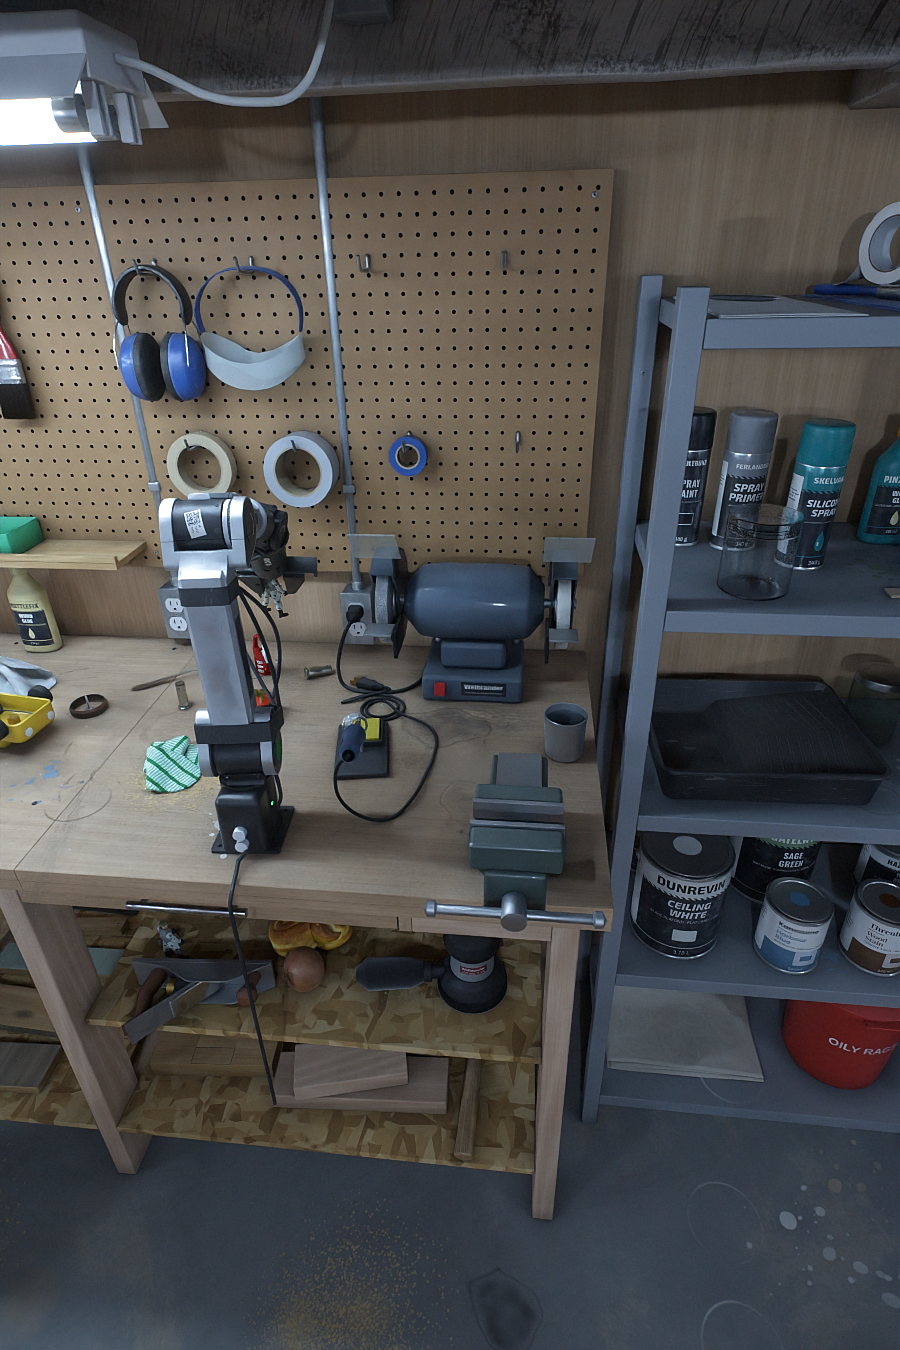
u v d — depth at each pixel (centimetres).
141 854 95.7
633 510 123.5
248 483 129.4
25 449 130.7
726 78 97.8
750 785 112.1
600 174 102.2
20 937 113.2
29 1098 143.0
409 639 144.3
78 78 58.1
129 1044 152.3
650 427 120.3
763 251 106.8
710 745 126.9
